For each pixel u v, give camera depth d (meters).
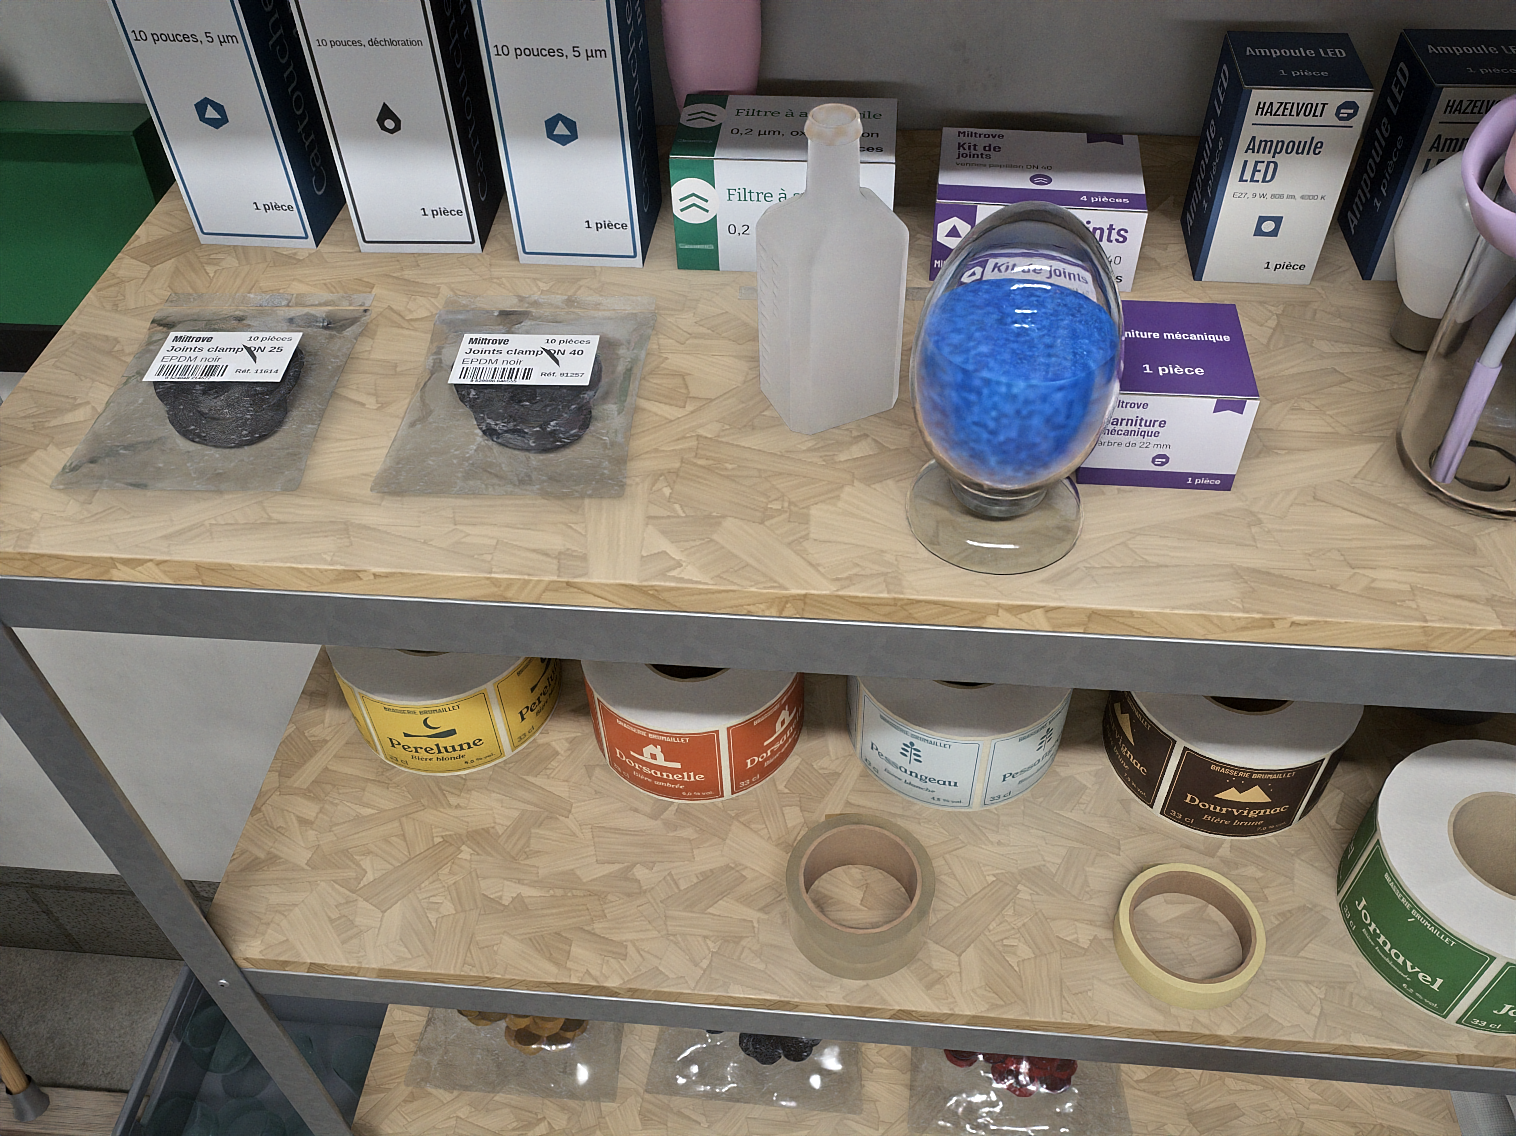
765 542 0.580
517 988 0.876
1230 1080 1.201
